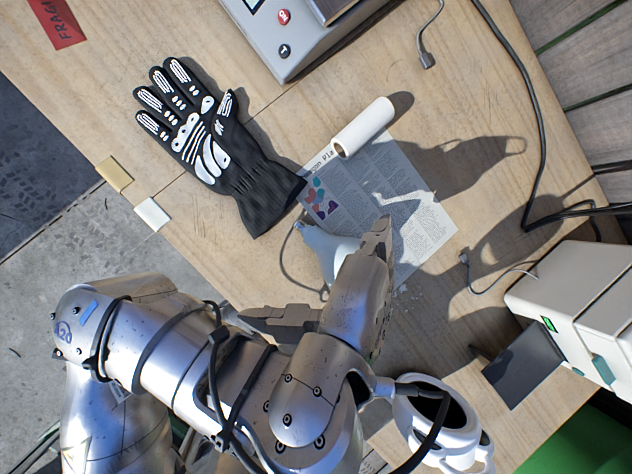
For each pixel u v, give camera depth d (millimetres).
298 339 174
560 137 419
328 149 354
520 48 387
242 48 321
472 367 445
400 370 419
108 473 147
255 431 103
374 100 358
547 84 402
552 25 359
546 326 377
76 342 138
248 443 113
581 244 405
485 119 391
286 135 343
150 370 126
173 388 122
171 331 136
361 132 316
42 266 1092
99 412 151
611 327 293
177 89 303
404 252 394
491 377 381
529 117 404
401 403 341
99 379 134
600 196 448
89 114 301
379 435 428
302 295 374
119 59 299
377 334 151
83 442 145
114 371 130
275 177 330
